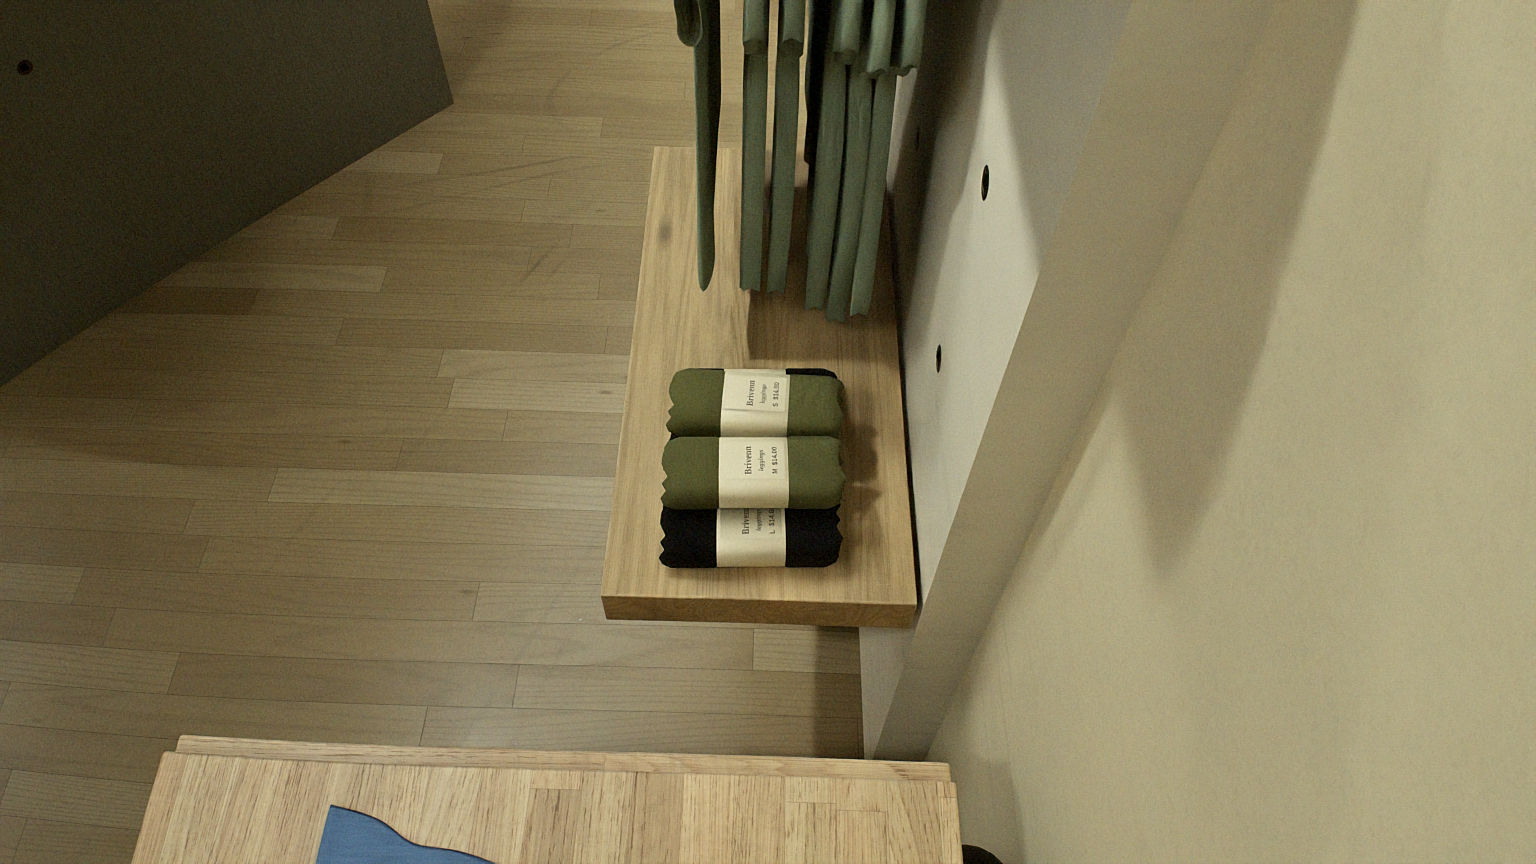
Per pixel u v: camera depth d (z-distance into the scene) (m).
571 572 2.047
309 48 2.442
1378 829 0.449
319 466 2.184
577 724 1.873
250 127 2.441
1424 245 0.434
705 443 1.187
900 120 1.535
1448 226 0.416
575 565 2.056
